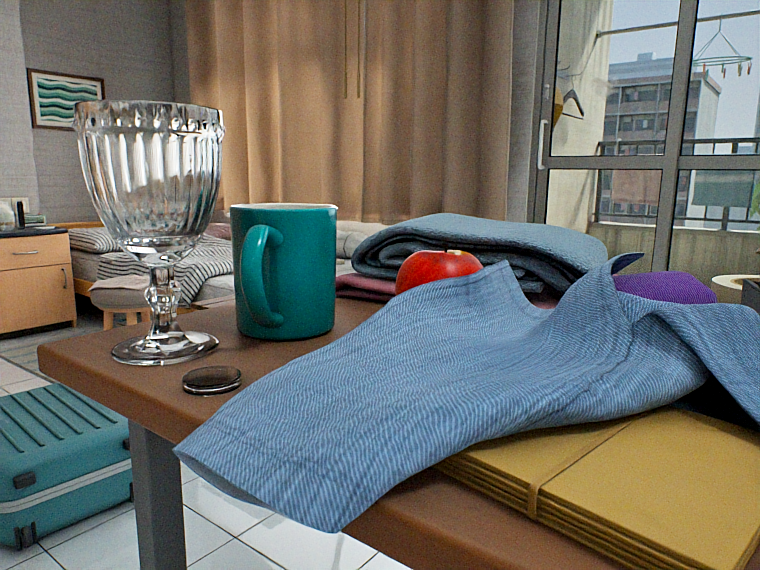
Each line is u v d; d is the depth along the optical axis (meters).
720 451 0.219
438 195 2.749
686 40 2.103
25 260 2.814
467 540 0.184
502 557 0.176
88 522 1.364
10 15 2.967
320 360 0.306
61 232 2.939
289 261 0.384
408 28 2.710
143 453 0.380
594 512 0.178
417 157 2.678
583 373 0.253
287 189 3.260
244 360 0.358
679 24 2.110
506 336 0.385
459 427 0.209
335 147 3.008
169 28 4.019
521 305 0.433
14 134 3.052
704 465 0.209
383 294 0.521
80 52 3.564
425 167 2.695
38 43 3.370
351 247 2.956
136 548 1.272
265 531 1.338
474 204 2.645
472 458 0.213
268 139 3.395
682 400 0.295
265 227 0.362
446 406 0.215
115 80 3.762
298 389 0.269
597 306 0.317
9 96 3.011
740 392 0.239
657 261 2.278
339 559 1.244
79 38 3.549
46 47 3.407
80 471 1.321
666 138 2.193
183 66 3.997
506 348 0.329
